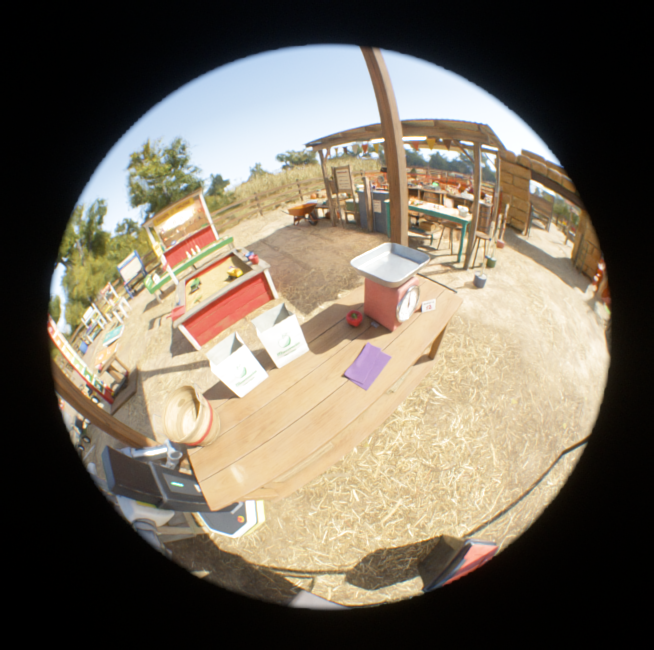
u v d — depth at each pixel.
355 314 0.971
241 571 0.450
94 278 5.486
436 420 1.277
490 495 0.678
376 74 0.382
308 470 0.996
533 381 1.158
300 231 4.871
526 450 0.775
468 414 1.225
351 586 0.391
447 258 2.878
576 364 0.940
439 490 0.883
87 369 1.254
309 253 3.672
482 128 0.832
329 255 3.457
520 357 1.389
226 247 5.498
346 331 0.989
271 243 4.608
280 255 3.883
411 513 0.816
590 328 1.037
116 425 0.527
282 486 0.926
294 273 3.190
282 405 0.759
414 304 0.926
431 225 3.212
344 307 1.118
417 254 0.835
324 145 2.963
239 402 0.790
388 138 0.790
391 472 1.083
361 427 1.155
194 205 5.869
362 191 3.566
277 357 0.849
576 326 1.243
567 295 1.695
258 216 8.424
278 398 0.784
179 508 0.412
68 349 0.822
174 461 0.680
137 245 7.193
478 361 1.525
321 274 3.011
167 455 0.643
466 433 1.124
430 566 0.346
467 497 0.757
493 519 0.498
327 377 0.823
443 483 0.912
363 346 0.906
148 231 4.068
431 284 1.147
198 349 2.270
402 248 0.889
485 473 0.833
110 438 1.224
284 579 0.452
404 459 1.130
